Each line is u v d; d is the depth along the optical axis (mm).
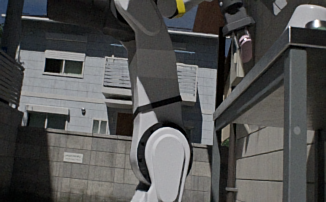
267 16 2377
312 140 1520
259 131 2368
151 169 786
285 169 554
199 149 5407
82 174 5301
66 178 5285
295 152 543
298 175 537
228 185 2902
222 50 4809
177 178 789
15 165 5302
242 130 2873
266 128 2213
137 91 852
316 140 1352
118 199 5247
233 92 999
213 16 4588
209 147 5403
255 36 2670
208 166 5364
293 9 1878
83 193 5251
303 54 573
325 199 1358
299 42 571
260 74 742
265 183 2146
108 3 850
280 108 1044
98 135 5400
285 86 583
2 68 4793
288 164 543
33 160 5322
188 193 5284
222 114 1208
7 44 5879
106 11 855
